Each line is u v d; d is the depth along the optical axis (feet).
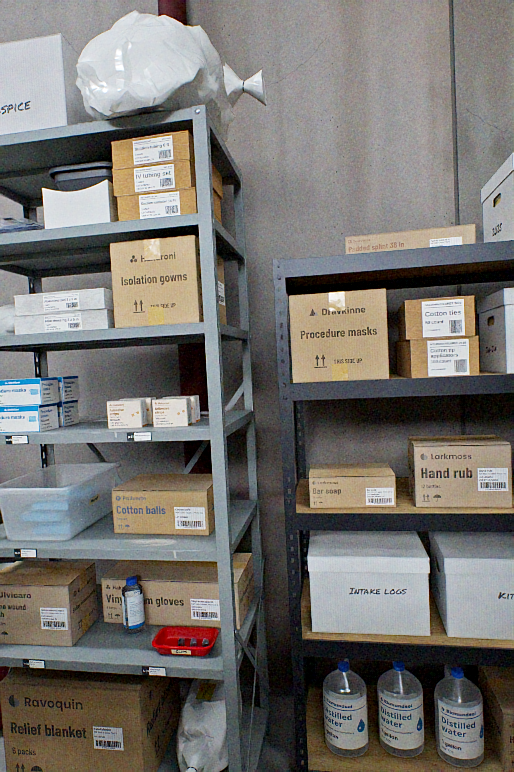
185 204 4.586
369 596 5.272
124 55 4.335
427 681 7.093
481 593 5.077
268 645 7.468
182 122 4.714
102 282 7.578
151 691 5.477
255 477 6.327
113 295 4.734
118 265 4.707
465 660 4.976
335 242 6.952
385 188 6.795
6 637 5.368
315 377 5.087
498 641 5.045
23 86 4.910
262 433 7.291
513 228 4.811
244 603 5.677
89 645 5.267
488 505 5.048
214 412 4.580
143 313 4.692
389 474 5.222
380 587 5.249
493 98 6.499
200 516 5.104
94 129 4.627
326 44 6.816
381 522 5.037
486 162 6.559
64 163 5.502
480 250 4.726
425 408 6.876
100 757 5.281
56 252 5.617
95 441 4.817
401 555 5.241
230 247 5.473
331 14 6.782
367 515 5.057
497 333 5.196
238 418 5.386
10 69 4.919
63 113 4.861
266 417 7.267
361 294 4.962
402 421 6.940
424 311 4.898
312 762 5.446
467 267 5.739
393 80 6.696
